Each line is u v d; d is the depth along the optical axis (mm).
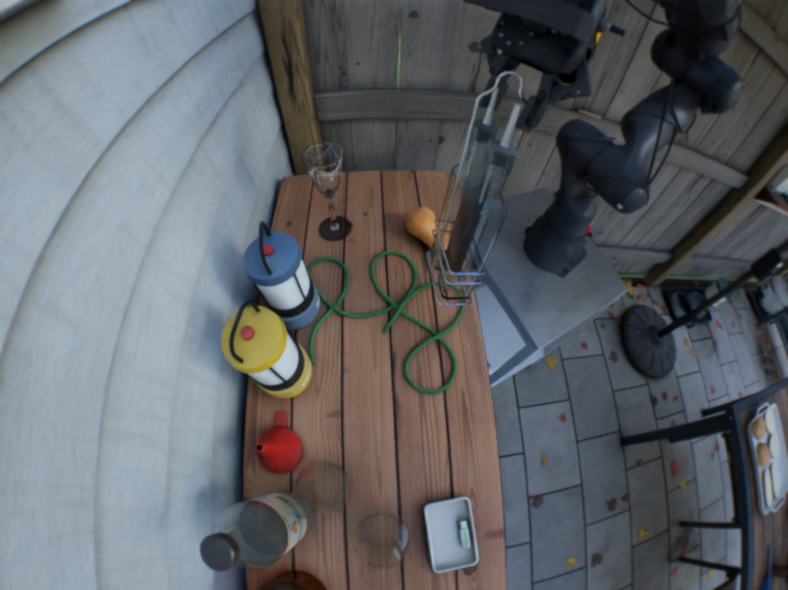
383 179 765
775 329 1553
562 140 553
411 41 636
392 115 820
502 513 434
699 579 819
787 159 577
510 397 1405
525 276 786
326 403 520
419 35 620
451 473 471
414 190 748
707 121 673
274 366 400
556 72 215
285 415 506
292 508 357
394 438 498
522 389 1421
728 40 158
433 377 542
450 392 530
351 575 389
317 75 716
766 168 688
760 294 736
